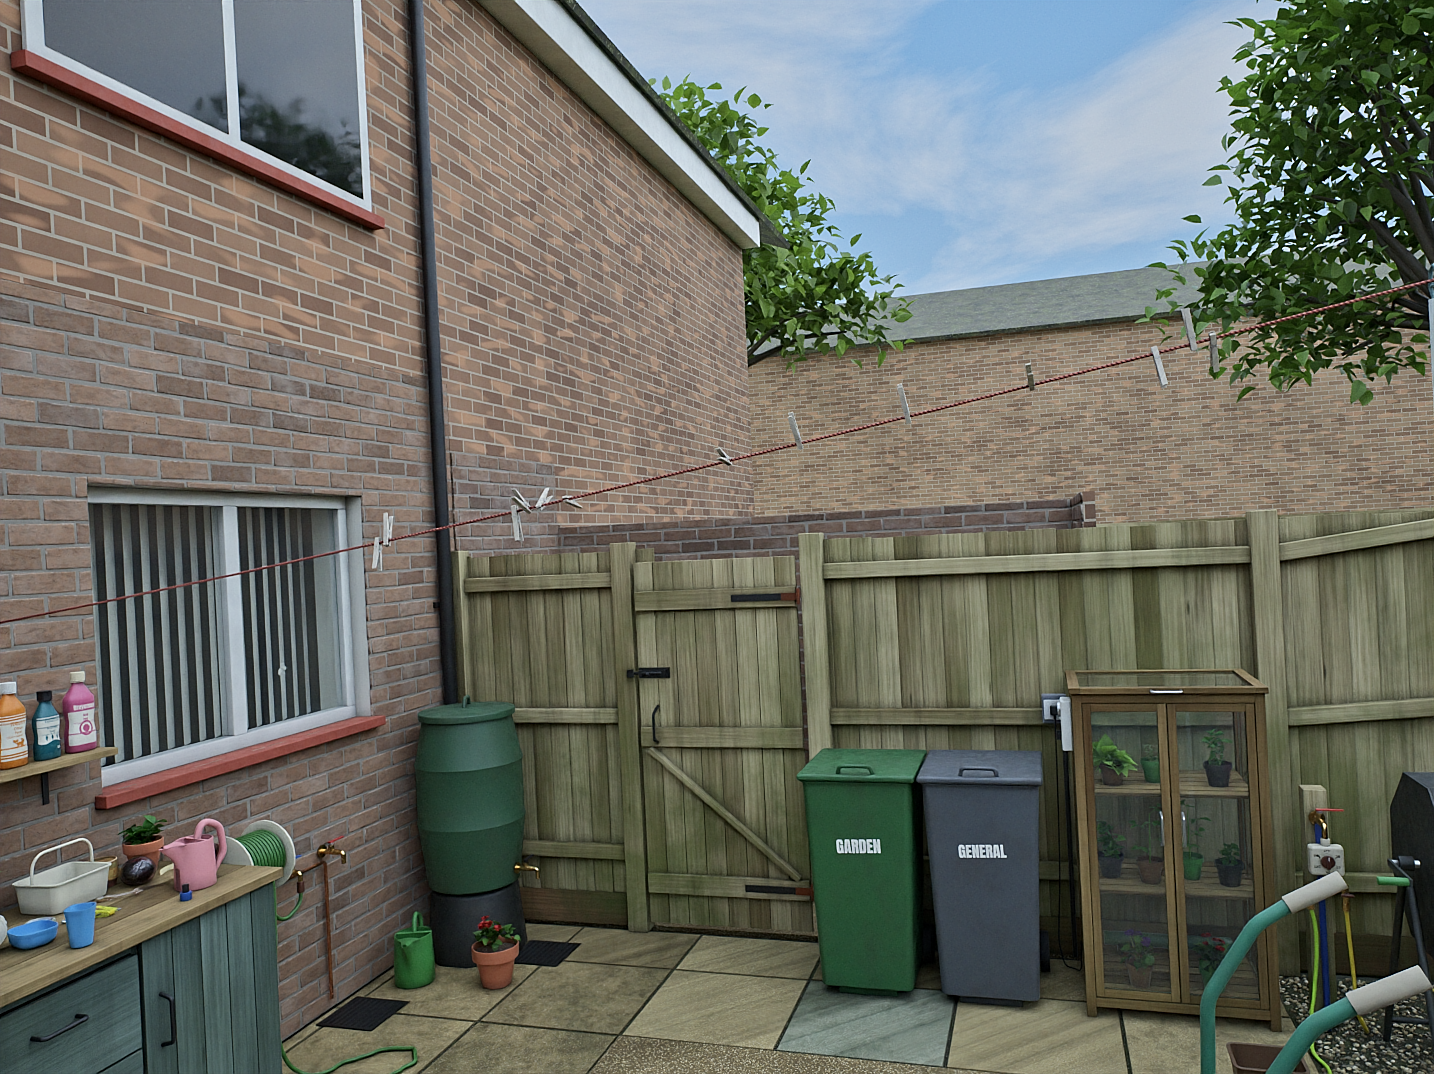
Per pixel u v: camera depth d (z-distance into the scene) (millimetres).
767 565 4757
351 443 4593
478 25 5863
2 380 3050
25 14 3156
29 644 3094
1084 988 4129
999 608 4523
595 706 5092
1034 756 4252
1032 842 3910
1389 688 4094
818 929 4182
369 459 4713
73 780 3209
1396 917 3393
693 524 6235
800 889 4705
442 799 4624
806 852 4724
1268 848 3702
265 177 4099
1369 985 1545
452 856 4629
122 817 3375
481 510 5620
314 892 4228
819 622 4676
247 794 3899
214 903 2991
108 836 3320
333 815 4362
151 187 3606
